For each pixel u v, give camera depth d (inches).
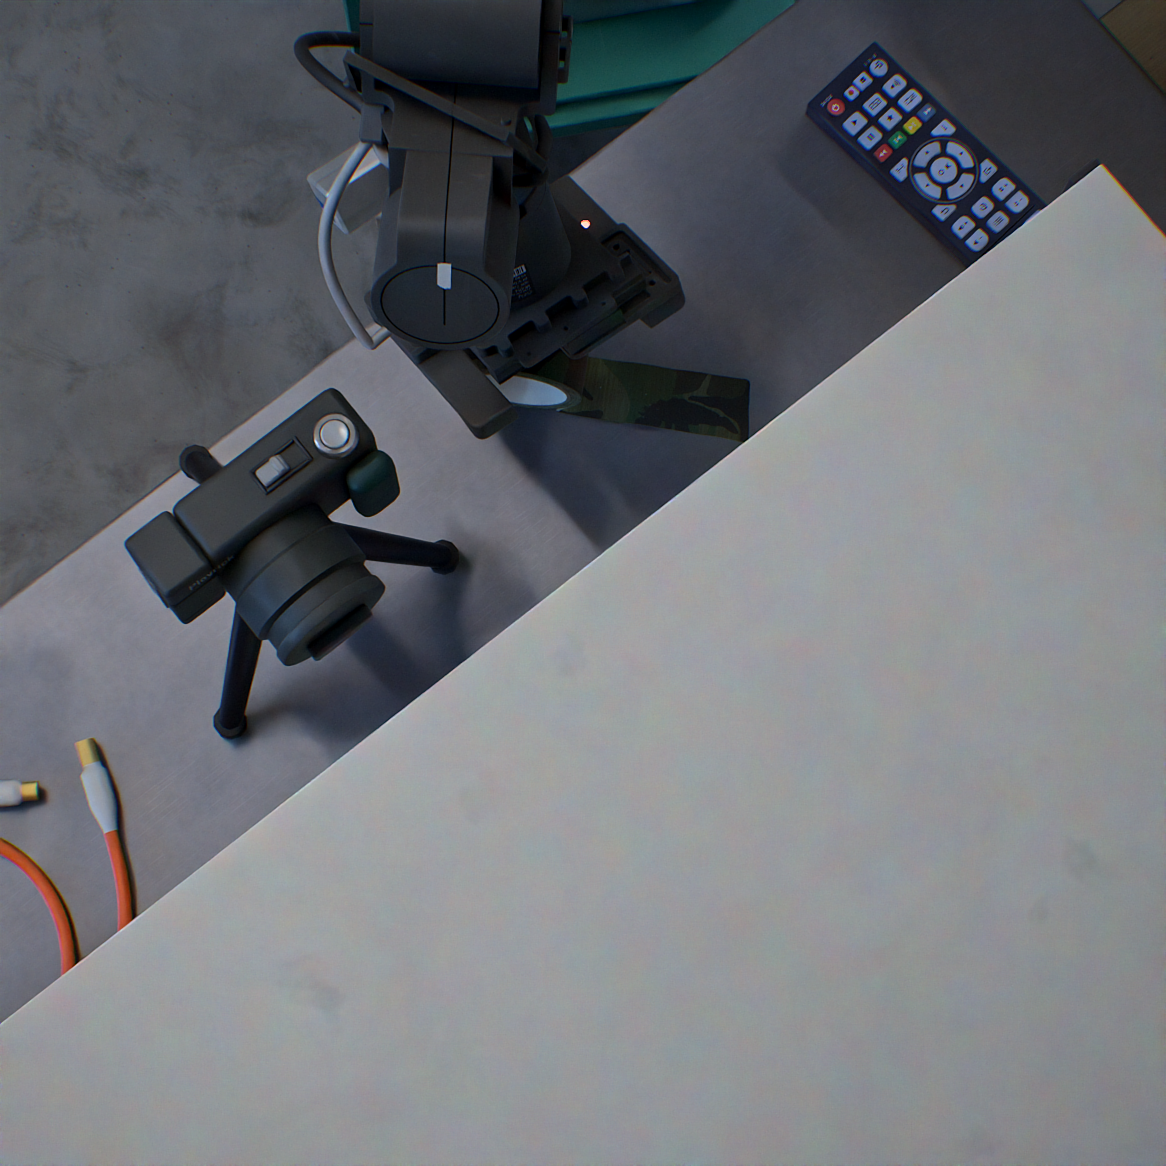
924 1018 34.76
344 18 90.14
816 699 35.53
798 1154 34.43
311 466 46.93
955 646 35.67
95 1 90.20
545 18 44.29
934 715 35.50
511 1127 34.47
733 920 34.98
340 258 88.57
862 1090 34.58
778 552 35.89
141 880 53.28
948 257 55.77
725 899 35.03
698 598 35.77
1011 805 35.28
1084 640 35.69
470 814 35.22
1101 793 35.32
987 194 55.15
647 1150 34.43
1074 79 56.51
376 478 47.20
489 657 35.61
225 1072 34.58
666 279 49.73
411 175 44.62
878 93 55.55
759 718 35.48
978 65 56.56
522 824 35.20
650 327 49.92
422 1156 34.40
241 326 88.12
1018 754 35.41
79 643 54.16
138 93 89.60
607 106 81.16
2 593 86.42
